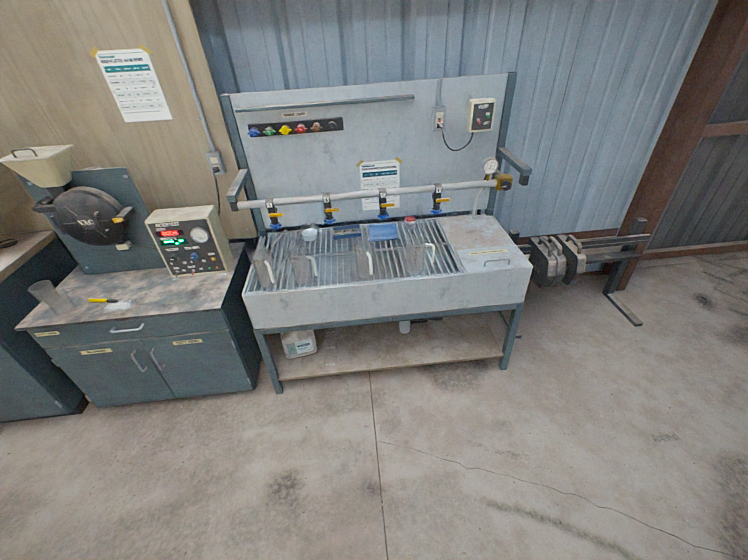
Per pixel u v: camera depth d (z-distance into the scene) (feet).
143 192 6.236
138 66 5.146
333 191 6.465
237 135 5.721
